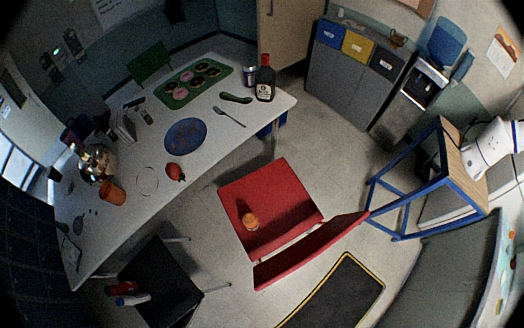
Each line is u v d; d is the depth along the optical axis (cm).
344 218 52.7
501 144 20.0
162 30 204.8
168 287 63.4
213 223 122.6
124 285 52.7
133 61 98.6
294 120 167.3
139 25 169.3
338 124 165.4
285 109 75.3
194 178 60.6
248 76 74.2
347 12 114.1
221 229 120.6
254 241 75.4
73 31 88.2
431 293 53.3
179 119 73.0
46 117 107.9
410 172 138.6
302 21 127.1
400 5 70.4
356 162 144.8
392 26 91.9
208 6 223.7
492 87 38.8
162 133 69.6
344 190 132.9
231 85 83.1
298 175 139.9
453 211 71.5
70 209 51.0
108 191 51.4
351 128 163.2
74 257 38.6
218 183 137.6
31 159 103.8
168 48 238.3
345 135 158.9
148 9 159.0
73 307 53.2
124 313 80.7
